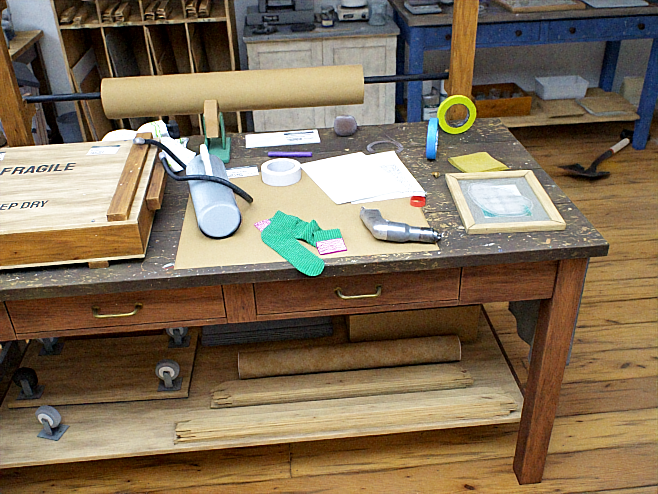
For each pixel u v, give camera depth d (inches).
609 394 91.86
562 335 67.35
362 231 63.88
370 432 76.19
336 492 79.28
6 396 82.80
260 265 59.24
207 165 64.80
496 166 74.97
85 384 82.87
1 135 167.32
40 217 58.45
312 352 83.17
